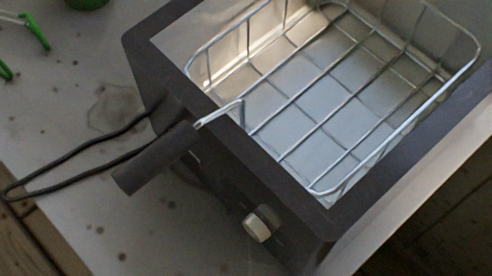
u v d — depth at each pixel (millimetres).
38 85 689
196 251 591
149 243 596
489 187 882
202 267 583
